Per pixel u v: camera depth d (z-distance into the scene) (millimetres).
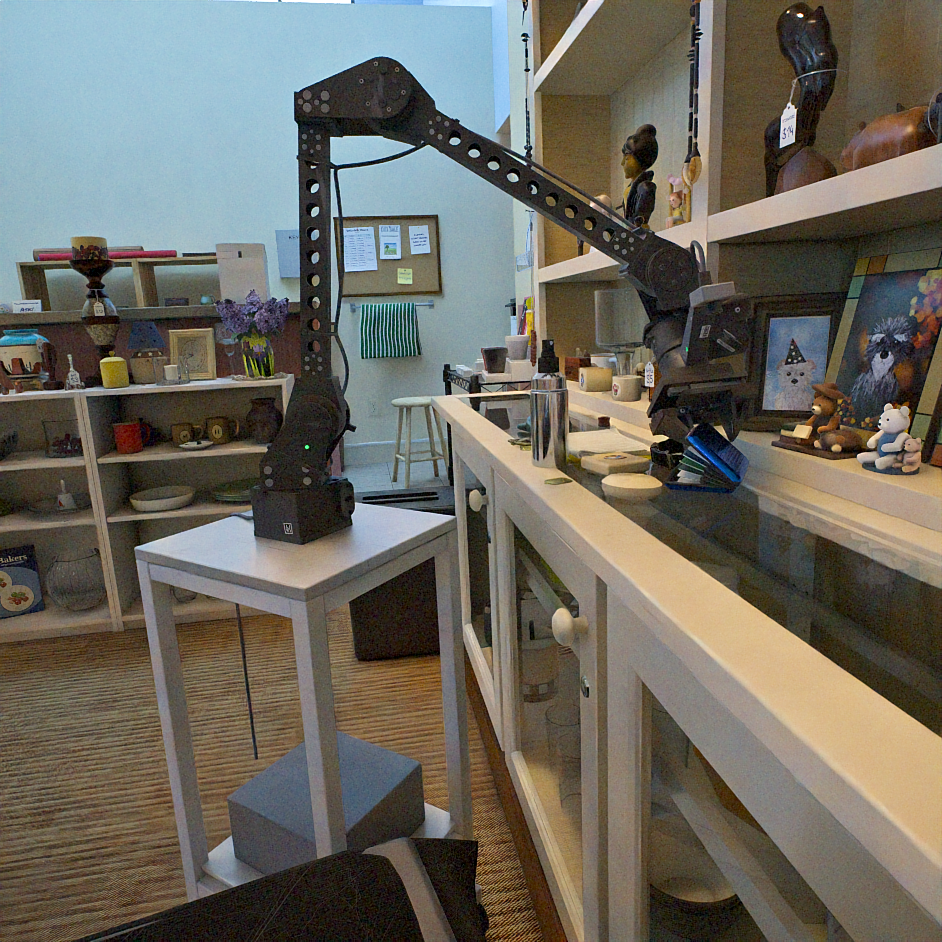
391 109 767
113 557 2239
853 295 817
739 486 758
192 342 2342
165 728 923
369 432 4825
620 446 950
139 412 2422
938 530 575
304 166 801
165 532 2519
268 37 4236
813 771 306
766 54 883
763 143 905
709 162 887
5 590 2290
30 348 2208
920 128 617
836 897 360
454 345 4800
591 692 754
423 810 1029
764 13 872
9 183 4167
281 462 850
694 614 442
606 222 817
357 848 301
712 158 887
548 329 1787
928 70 784
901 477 642
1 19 3996
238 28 4200
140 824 1373
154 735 1675
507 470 913
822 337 881
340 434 918
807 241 942
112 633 2265
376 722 1685
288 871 287
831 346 867
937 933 294
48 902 1194
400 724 1671
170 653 902
